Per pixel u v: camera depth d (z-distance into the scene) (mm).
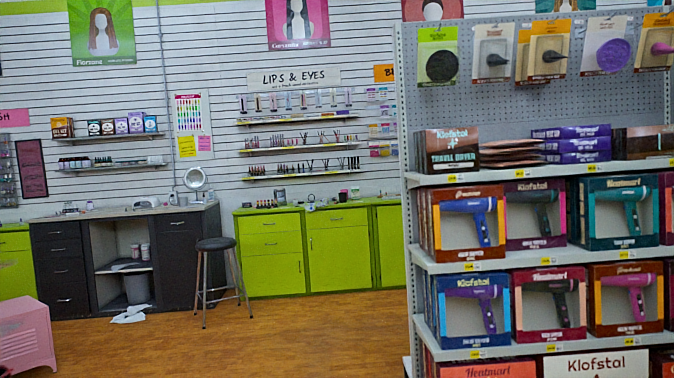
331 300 4088
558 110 2109
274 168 4573
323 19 4466
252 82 4495
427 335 1914
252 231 4182
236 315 3876
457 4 4492
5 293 4251
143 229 4573
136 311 4009
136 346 3371
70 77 4446
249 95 4502
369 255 4232
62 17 4400
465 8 4505
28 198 4514
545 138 1944
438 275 1785
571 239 1903
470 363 1774
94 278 4042
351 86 4545
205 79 4486
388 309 3764
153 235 4024
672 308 1777
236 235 4201
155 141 4518
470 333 1862
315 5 4453
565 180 1915
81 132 4490
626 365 1772
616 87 2109
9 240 4213
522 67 2040
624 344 1766
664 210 1770
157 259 4041
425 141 1795
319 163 4583
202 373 2875
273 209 4161
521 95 2131
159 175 4545
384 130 4464
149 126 4375
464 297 1778
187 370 2930
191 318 3881
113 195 4548
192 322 3784
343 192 4345
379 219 4208
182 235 4011
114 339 3536
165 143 4523
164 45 4448
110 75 4456
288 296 4260
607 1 4540
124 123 4367
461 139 1781
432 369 1908
